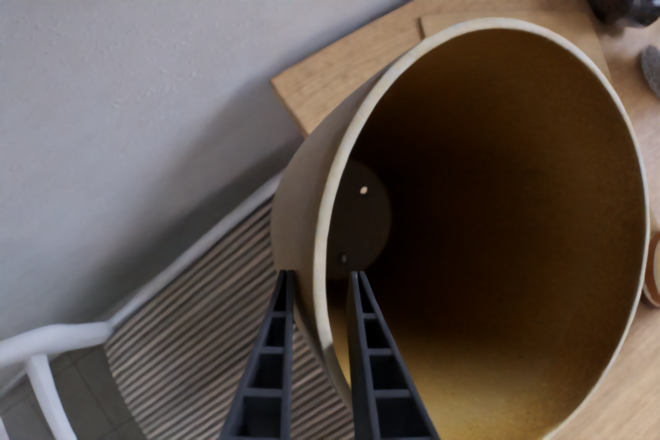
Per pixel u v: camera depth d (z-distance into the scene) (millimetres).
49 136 337
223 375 723
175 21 316
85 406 1108
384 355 111
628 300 178
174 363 718
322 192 116
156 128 451
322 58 463
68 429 497
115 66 319
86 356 1123
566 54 149
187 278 737
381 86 119
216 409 715
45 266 571
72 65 283
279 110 619
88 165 424
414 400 99
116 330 741
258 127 630
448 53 157
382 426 106
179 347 725
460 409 185
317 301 117
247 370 103
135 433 1109
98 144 403
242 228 744
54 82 285
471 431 169
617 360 446
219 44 384
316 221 116
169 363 723
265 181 923
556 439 434
